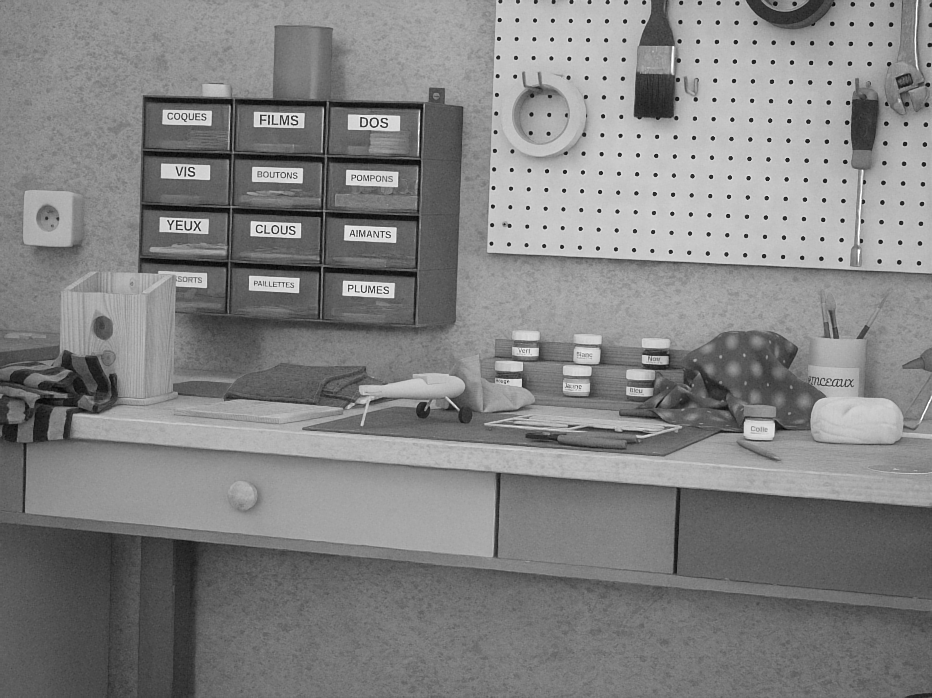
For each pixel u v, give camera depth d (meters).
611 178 3.116
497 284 3.205
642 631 3.162
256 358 3.337
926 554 2.390
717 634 3.126
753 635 3.109
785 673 3.096
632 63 3.097
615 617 3.174
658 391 2.948
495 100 3.166
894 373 3.024
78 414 2.696
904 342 3.017
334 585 3.315
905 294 3.013
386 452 2.562
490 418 2.791
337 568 3.312
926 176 2.972
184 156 3.334
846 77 3.000
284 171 3.140
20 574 3.191
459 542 2.566
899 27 2.973
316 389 2.875
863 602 2.417
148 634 3.324
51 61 3.425
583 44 3.119
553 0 3.130
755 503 2.449
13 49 3.445
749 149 3.049
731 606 3.117
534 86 3.109
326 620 3.323
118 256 3.405
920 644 3.032
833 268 3.020
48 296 3.449
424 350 3.248
